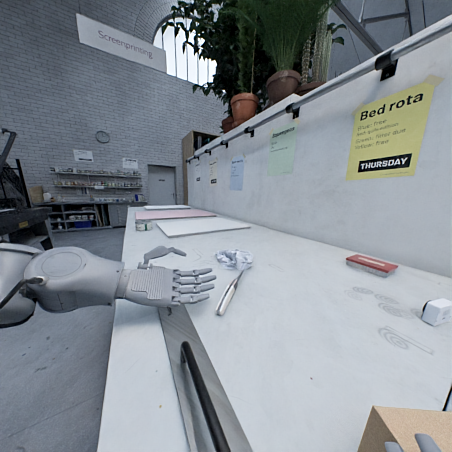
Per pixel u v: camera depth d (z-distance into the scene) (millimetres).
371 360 253
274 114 979
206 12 1883
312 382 222
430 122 521
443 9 4009
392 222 619
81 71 4275
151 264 335
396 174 598
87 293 247
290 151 976
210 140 5785
